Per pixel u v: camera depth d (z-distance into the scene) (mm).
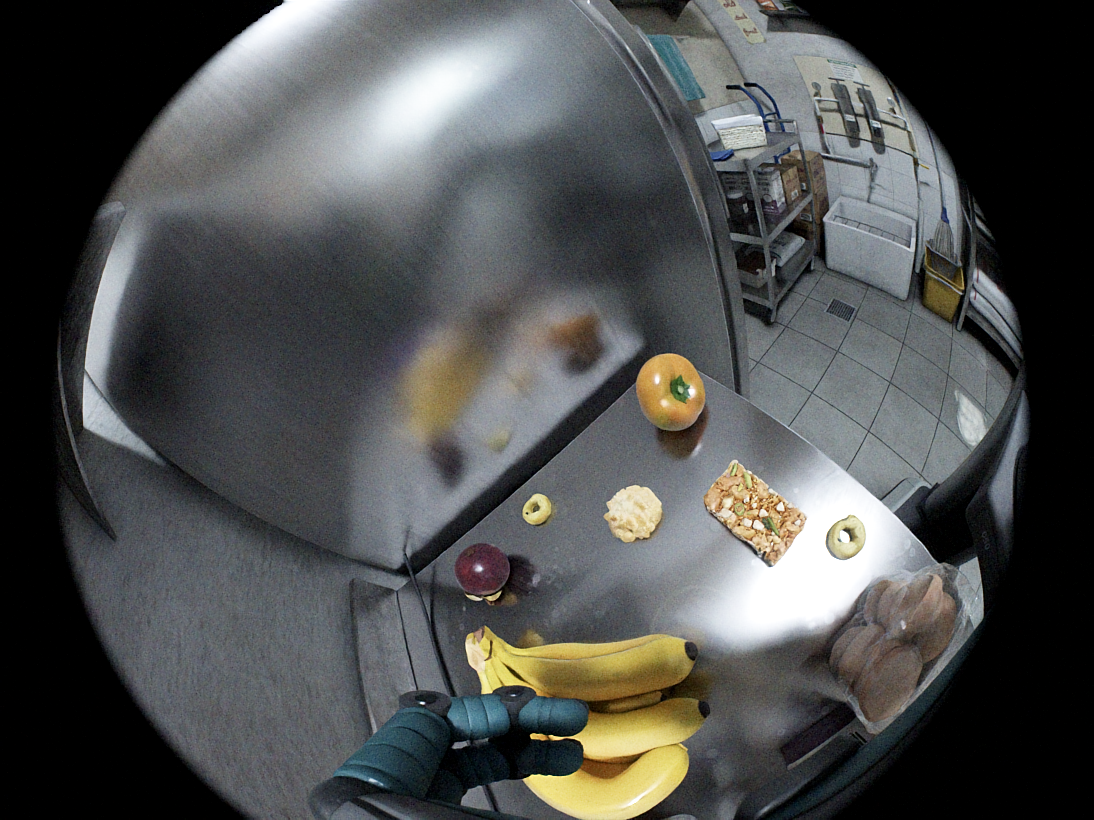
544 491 344
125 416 96
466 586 266
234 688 96
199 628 108
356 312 207
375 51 74
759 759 74
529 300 268
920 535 267
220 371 164
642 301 319
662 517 249
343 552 334
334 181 140
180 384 140
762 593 161
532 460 384
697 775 91
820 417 807
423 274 216
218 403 174
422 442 302
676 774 74
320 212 149
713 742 107
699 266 322
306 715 141
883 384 643
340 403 241
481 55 110
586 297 289
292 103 75
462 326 255
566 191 218
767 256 845
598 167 212
